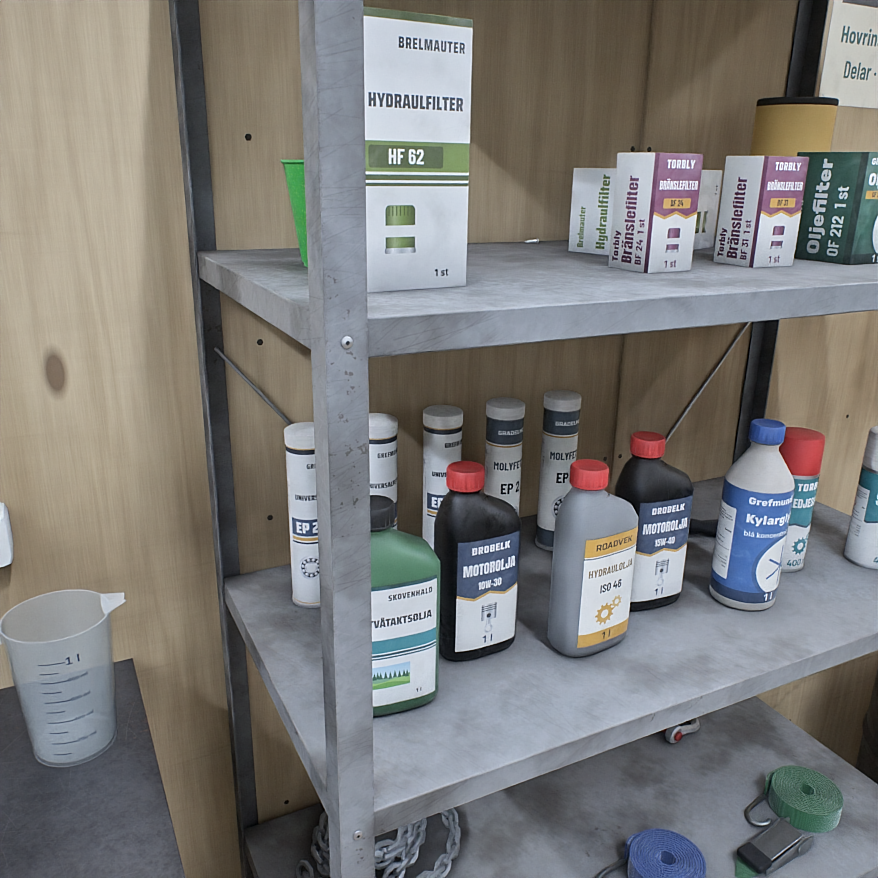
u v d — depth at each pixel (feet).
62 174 2.923
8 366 3.031
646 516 3.243
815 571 3.789
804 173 2.914
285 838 4.055
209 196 3.157
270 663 3.019
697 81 4.052
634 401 4.504
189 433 3.420
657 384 4.544
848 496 5.683
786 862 3.953
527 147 3.735
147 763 2.970
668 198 2.680
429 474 3.525
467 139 2.234
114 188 3.013
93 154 2.949
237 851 4.194
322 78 1.654
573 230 3.351
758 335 4.769
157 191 3.083
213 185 3.167
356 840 2.328
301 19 1.682
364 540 2.034
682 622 3.343
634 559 3.066
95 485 3.308
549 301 2.133
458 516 2.846
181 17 2.930
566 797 4.351
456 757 2.558
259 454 3.591
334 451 1.922
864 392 5.412
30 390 3.090
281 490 3.692
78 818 2.718
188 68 2.990
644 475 3.213
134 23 2.884
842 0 4.313
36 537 3.264
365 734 2.225
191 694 3.797
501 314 2.031
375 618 2.581
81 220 2.995
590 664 3.049
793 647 3.182
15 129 2.818
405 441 3.911
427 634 2.679
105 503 3.348
